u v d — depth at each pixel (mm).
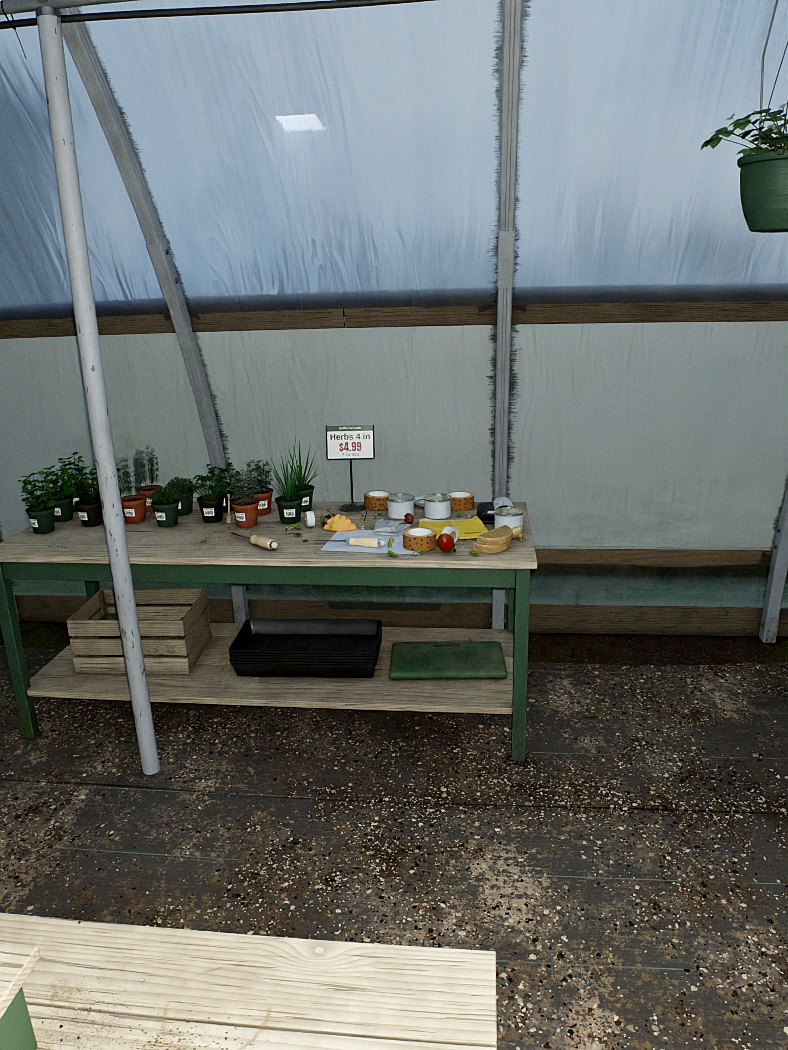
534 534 3470
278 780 2631
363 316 2923
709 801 2447
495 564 2474
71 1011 995
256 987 1030
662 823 2363
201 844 2333
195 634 3034
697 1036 1674
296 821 2427
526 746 2785
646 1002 1764
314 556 2564
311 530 2834
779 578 3368
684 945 1916
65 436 3436
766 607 3452
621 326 2867
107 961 1074
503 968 1874
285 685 2850
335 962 1067
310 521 2851
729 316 2785
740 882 2112
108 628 2912
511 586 2520
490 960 1063
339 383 3147
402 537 2724
